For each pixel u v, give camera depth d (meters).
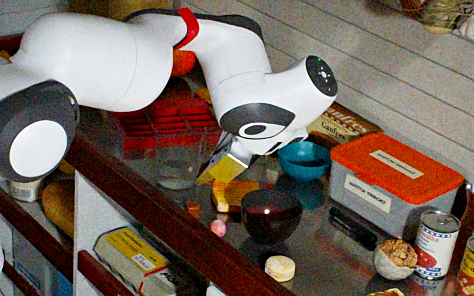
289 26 2.206
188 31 1.199
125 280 2.096
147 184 1.818
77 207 2.096
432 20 1.560
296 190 1.938
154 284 2.007
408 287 1.669
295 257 1.716
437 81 1.894
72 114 0.980
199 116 2.154
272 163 2.032
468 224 1.793
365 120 2.037
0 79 0.964
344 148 1.891
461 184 1.827
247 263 1.614
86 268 2.135
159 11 1.169
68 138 0.971
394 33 1.951
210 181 1.513
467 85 1.838
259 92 1.237
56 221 2.346
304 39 2.172
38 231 2.298
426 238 1.670
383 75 2.006
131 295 2.025
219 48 1.264
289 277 1.643
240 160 1.394
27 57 1.003
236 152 1.397
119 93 1.055
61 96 0.971
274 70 2.284
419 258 1.696
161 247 2.179
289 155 2.022
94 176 1.936
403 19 1.922
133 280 2.056
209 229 1.699
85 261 2.129
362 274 1.690
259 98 1.234
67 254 2.222
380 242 1.793
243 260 1.621
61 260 2.230
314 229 1.810
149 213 1.797
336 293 1.630
